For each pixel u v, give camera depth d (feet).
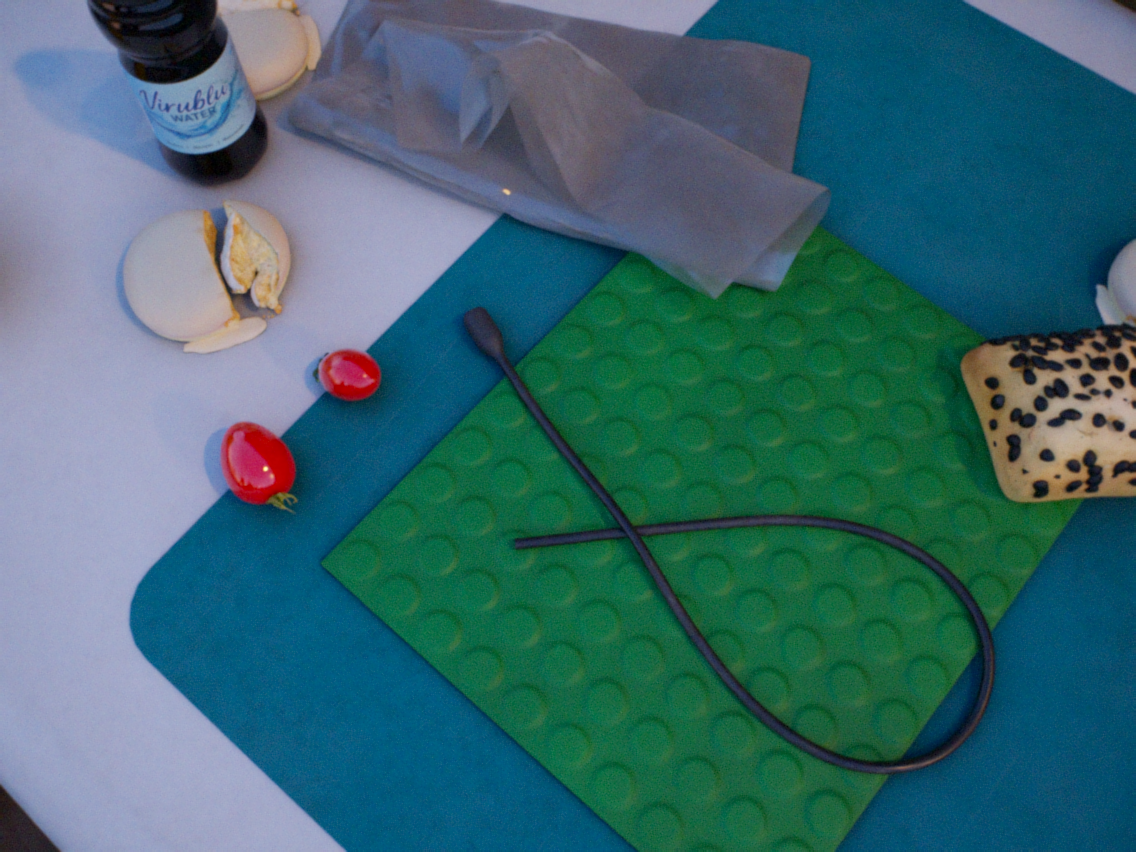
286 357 1.711
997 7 2.014
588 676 1.489
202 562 1.570
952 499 1.593
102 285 1.767
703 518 1.582
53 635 1.530
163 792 1.443
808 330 1.709
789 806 1.418
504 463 1.618
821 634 1.512
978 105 1.912
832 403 1.657
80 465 1.637
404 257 1.787
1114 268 1.725
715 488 1.601
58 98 1.928
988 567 1.550
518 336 1.721
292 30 1.899
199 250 1.696
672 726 1.461
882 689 1.480
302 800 1.436
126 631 1.533
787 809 1.417
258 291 1.704
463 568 1.552
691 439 1.633
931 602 1.530
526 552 1.561
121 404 1.678
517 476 1.609
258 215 1.737
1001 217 1.814
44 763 1.479
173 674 1.504
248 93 1.746
